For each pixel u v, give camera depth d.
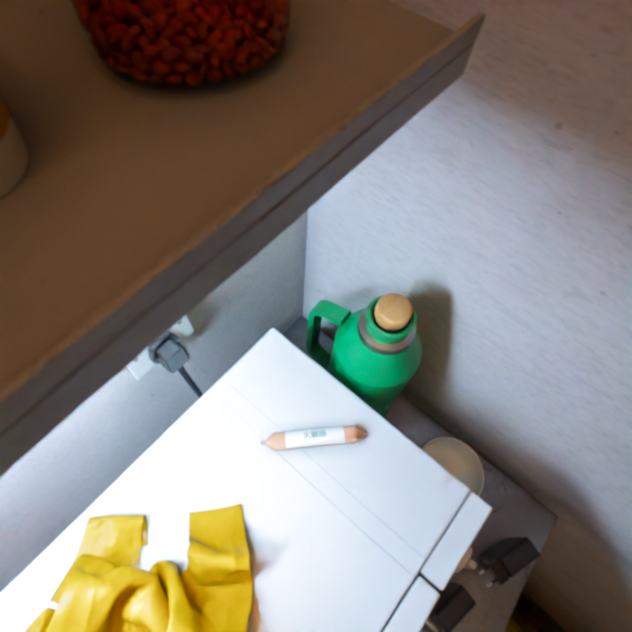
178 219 0.158
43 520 0.603
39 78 0.192
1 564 0.593
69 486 0.602
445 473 0.522
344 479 0.514
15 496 0.513
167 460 0.516
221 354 0.741
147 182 0.166
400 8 0.232
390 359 0.539
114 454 0.654
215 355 0.724
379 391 0.581
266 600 0.453
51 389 0.126
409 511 0.500
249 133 0.180
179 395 0.709
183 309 0.156
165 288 0.140
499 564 0.650
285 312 0.868
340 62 0.206
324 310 0.608
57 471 0.553
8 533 0.554
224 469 0.514
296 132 0.182
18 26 0.207
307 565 0.470
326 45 0.212
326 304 0.614
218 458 0.519
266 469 0.516
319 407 0.553
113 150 0.173
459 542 0.488
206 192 0.164
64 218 0.156
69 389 0.132
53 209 0.158
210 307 0.607
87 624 0.374
